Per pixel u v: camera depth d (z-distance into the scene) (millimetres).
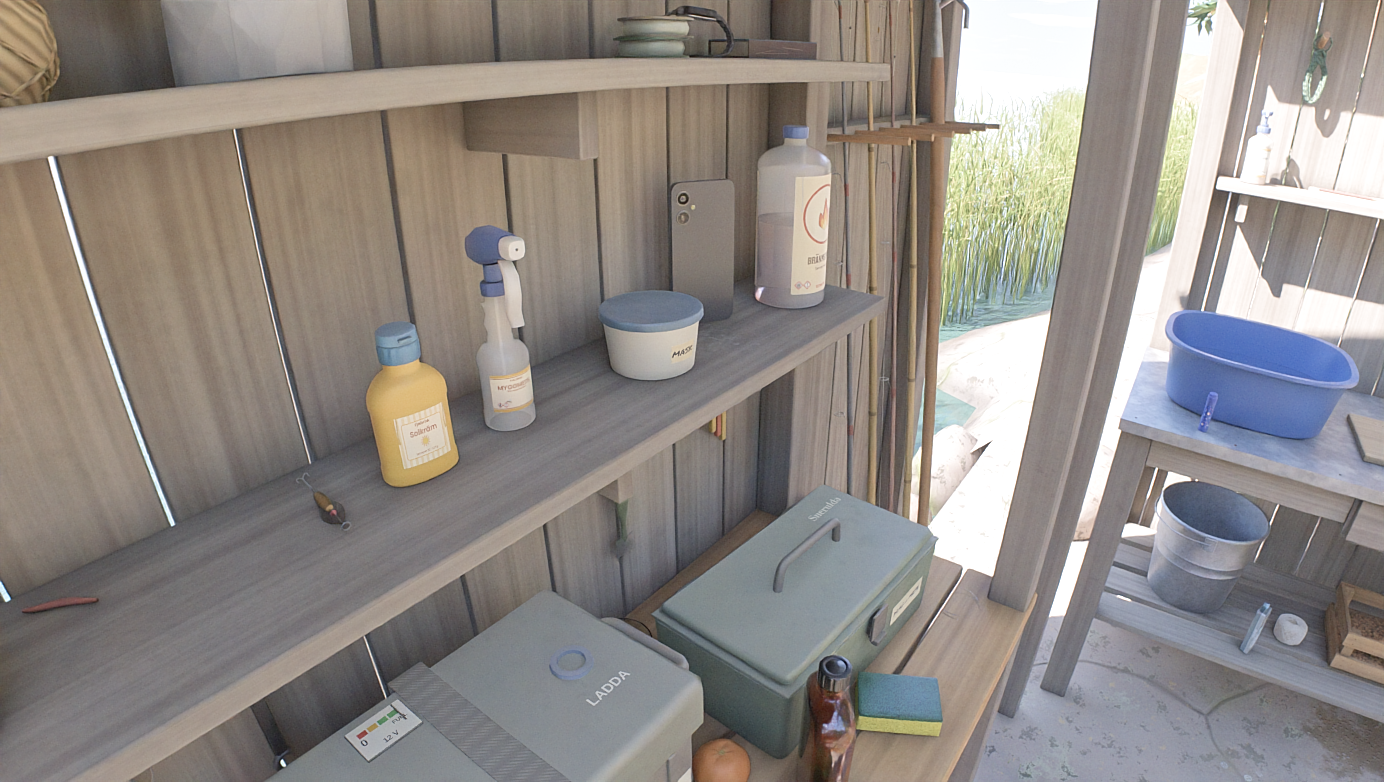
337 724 639
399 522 491
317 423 559
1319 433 1383
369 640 655
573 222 737
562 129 530
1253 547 1556
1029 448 912
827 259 1227
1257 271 1651
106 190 391
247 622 392
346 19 381
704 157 884
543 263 719
